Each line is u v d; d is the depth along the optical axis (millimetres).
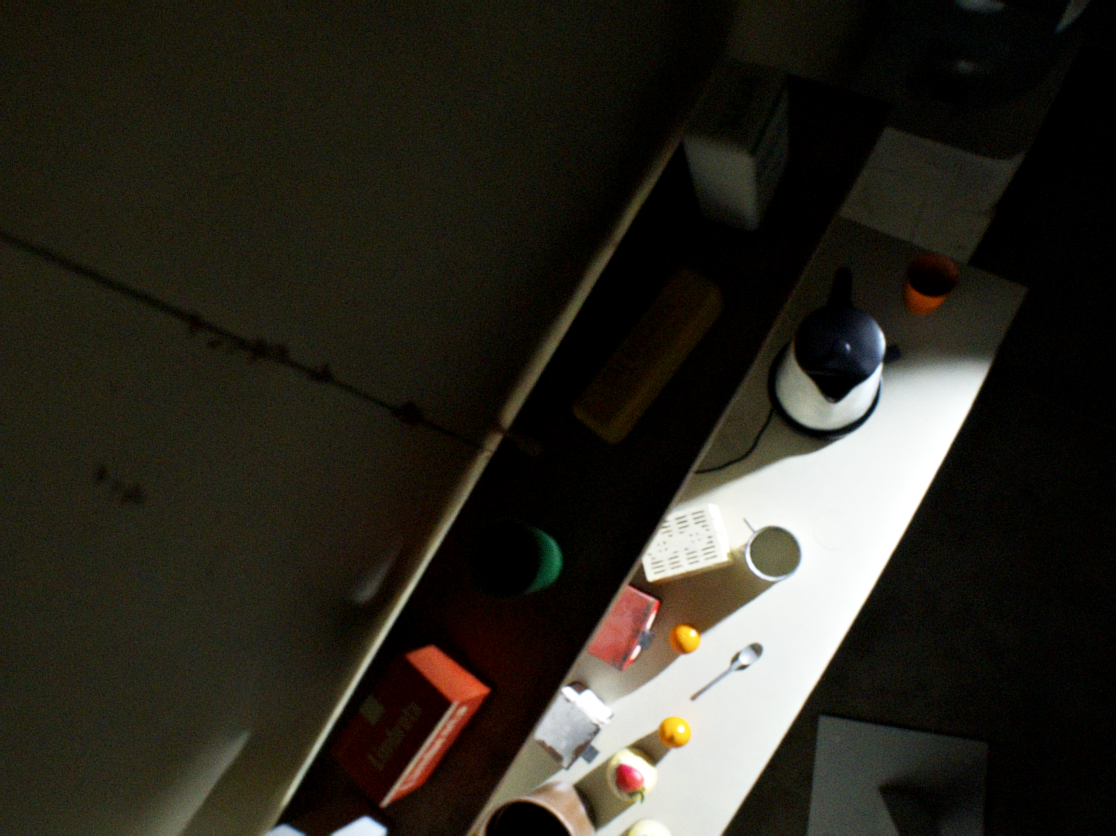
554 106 538
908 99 1018
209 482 426
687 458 644
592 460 678
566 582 657
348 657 698
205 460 415
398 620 712
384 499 613
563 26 496
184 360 368
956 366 975
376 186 426
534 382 753
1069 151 1768
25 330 287
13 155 251
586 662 1071
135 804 511
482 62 447
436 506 702
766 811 1660
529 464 701
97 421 339
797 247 654
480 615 680
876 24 1239
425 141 441
